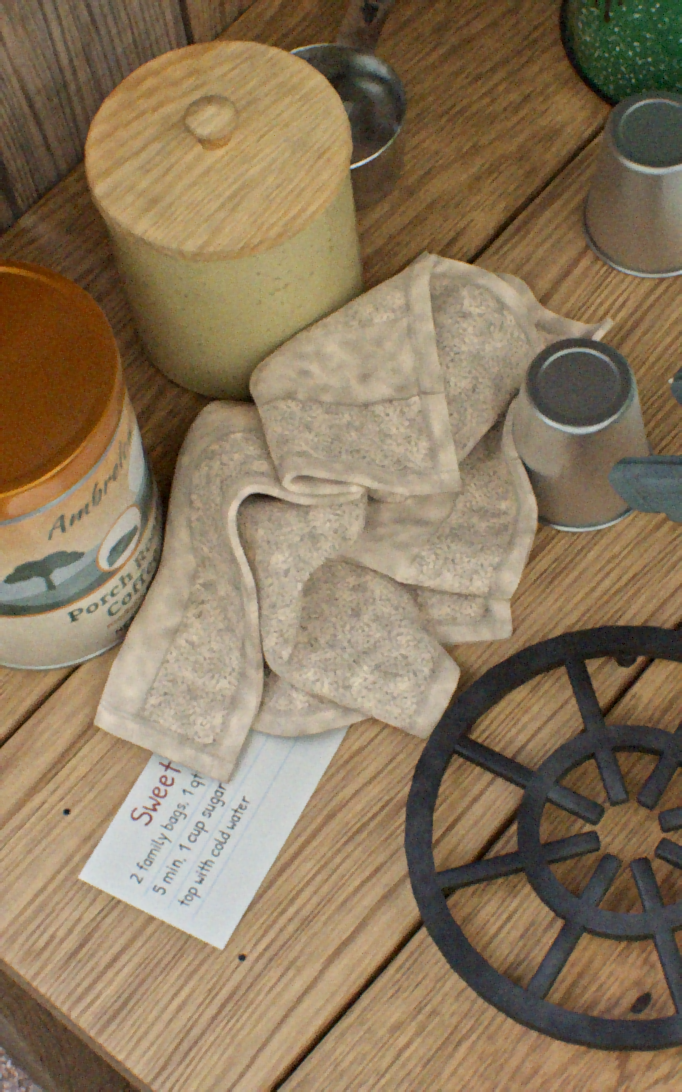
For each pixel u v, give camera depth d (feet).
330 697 3.475
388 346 3.599
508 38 4.139
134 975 3.370
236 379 3.743
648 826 3.420
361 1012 3.320
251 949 3.376
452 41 4.145
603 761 3.398
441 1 4.191
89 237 4.000
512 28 4.149
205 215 3.439
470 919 3.374
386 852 3.432
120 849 3.461
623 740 3.409
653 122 3.718
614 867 3.320
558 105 4.059
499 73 4.102
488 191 3.982
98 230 4.006
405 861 3.423
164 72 3.577
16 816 3.502
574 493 3.581
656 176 3.678
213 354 3.683
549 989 3.253
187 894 3.419
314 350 3.612
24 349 3.246
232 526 3.400
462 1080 3.262
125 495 3.369
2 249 4.003
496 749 3.496
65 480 3.177
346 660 3.473
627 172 3.696
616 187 3.743
